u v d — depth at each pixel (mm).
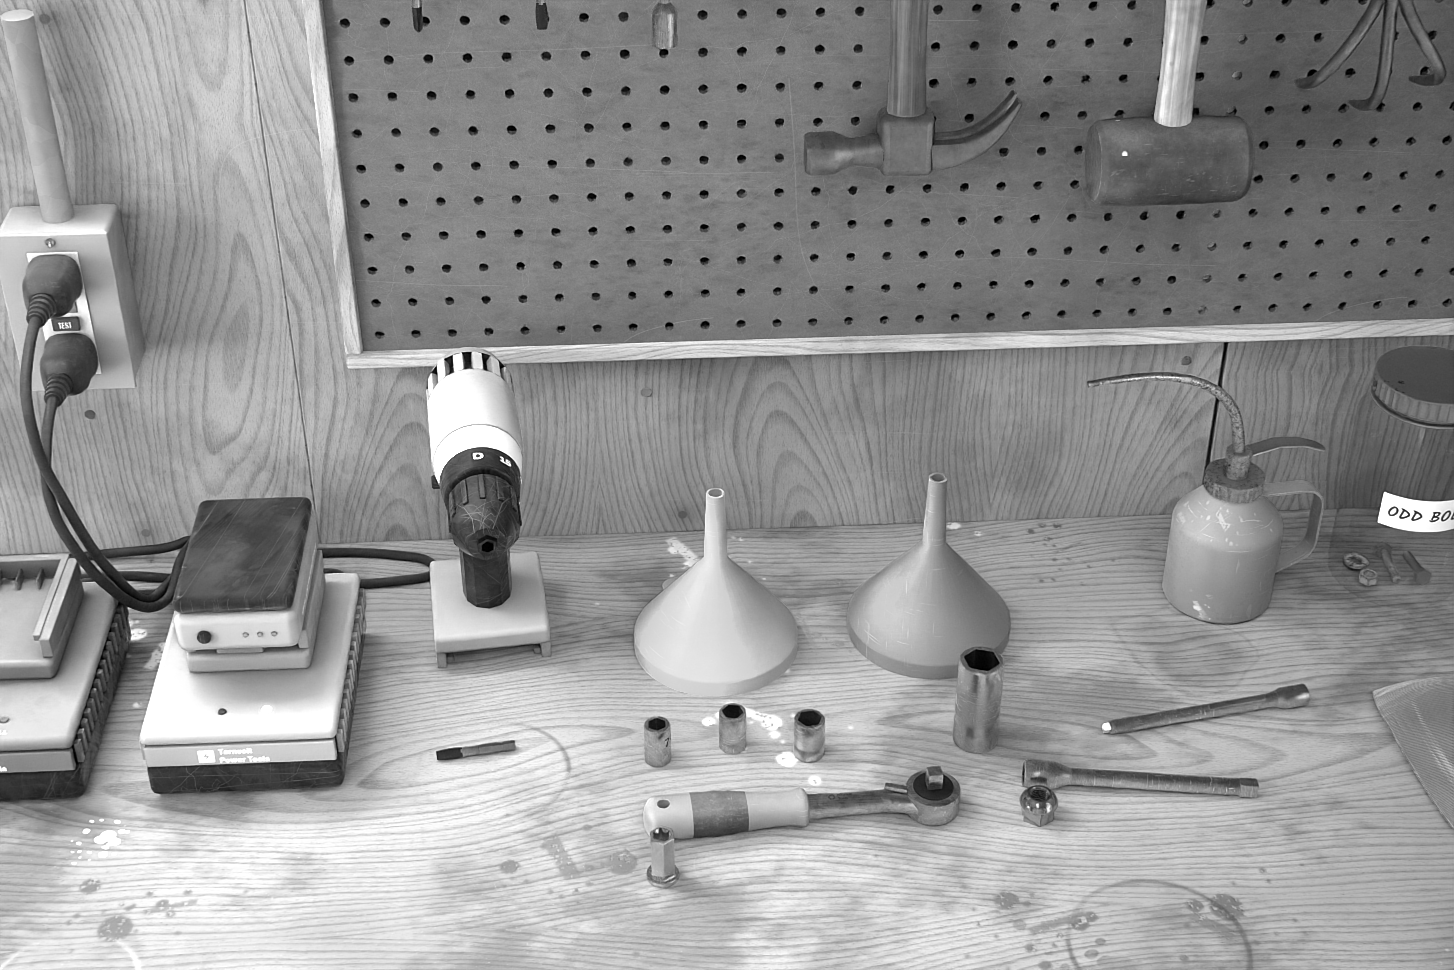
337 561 1519
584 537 1544
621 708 1377
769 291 1414
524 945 1198
